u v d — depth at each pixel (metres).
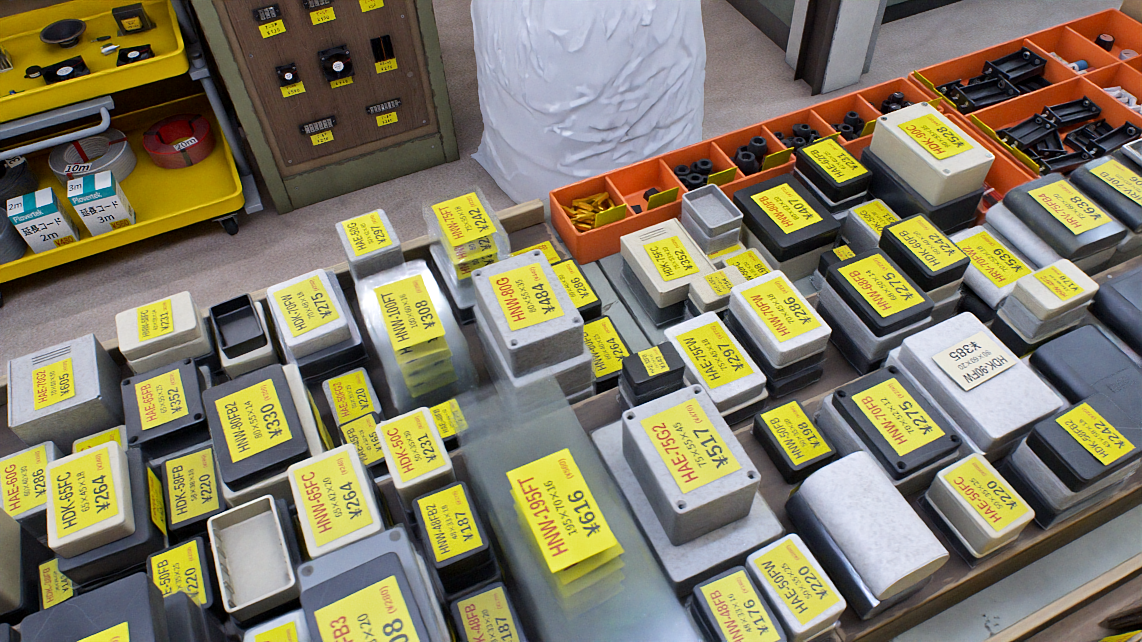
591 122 1.584
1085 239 0.644
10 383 0.628
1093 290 0.575
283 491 0.545
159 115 2.005
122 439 0.628
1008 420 0.529
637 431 0.498
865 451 0.535
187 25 1.695
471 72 2.297
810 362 0.621
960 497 0.500
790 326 0.606
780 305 0.619
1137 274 0.596
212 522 0.501
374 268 0.672
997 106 0.852
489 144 1.813
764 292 0.627
